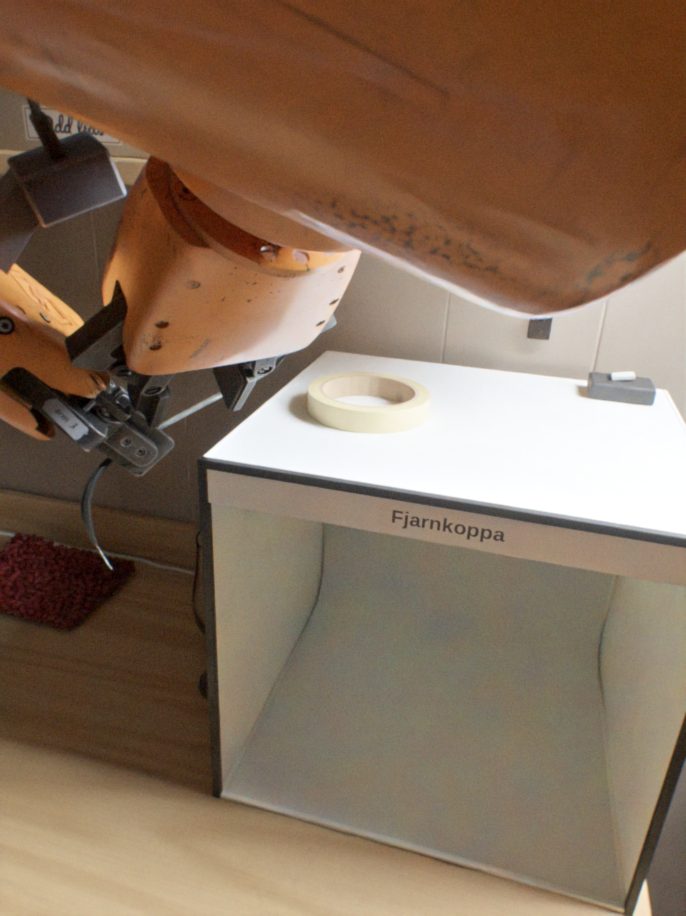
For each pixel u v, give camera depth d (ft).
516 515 1.331
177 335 0.934
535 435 1.707
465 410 1.854
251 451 1.535
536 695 2.306
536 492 1.411
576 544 1.325
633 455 1.618
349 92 0.217
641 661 1.869
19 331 0.994
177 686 2.287
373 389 1.918
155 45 0.217
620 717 2.018
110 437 1.264
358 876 1.718
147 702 2.216
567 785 1.980
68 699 2.213
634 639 1.987
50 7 0.214
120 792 1.907
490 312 2.240
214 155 0.267
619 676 2.110
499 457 1.569
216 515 1.592
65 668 2.342
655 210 0.235
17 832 1.786
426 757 2.046
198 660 2.407
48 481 3.030
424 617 2.582
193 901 1.644
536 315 0.323
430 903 1.665
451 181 0.241
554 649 2.469
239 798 1.891
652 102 0.206
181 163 0.294
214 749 1.828
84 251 2.544
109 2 0.207
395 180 0.247
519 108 0.212
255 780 1.944
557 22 0.192
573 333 2.198
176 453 2.790
